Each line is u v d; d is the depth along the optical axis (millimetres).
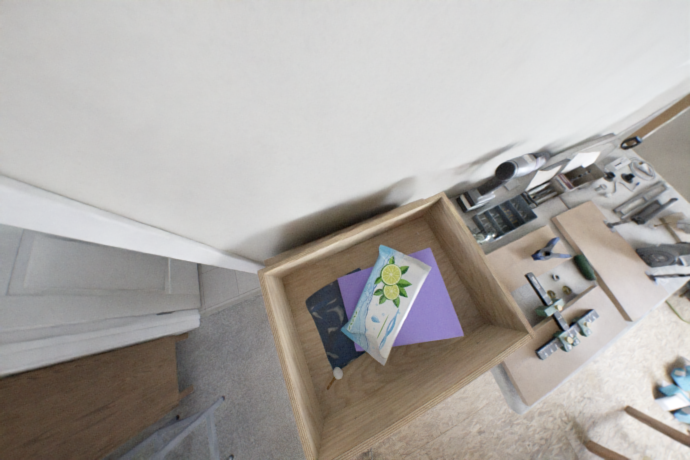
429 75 181
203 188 197
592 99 400
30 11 67
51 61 81
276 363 1089
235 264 415
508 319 310
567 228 597
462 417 997
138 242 212
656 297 515
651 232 616
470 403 1020
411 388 291
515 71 221
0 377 485
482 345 308
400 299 290
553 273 560
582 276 557
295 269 385
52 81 86
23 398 479
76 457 532
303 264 375
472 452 939
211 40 100
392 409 265
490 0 136
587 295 499
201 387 1036
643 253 565
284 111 158
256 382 1052
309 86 147
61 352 546
